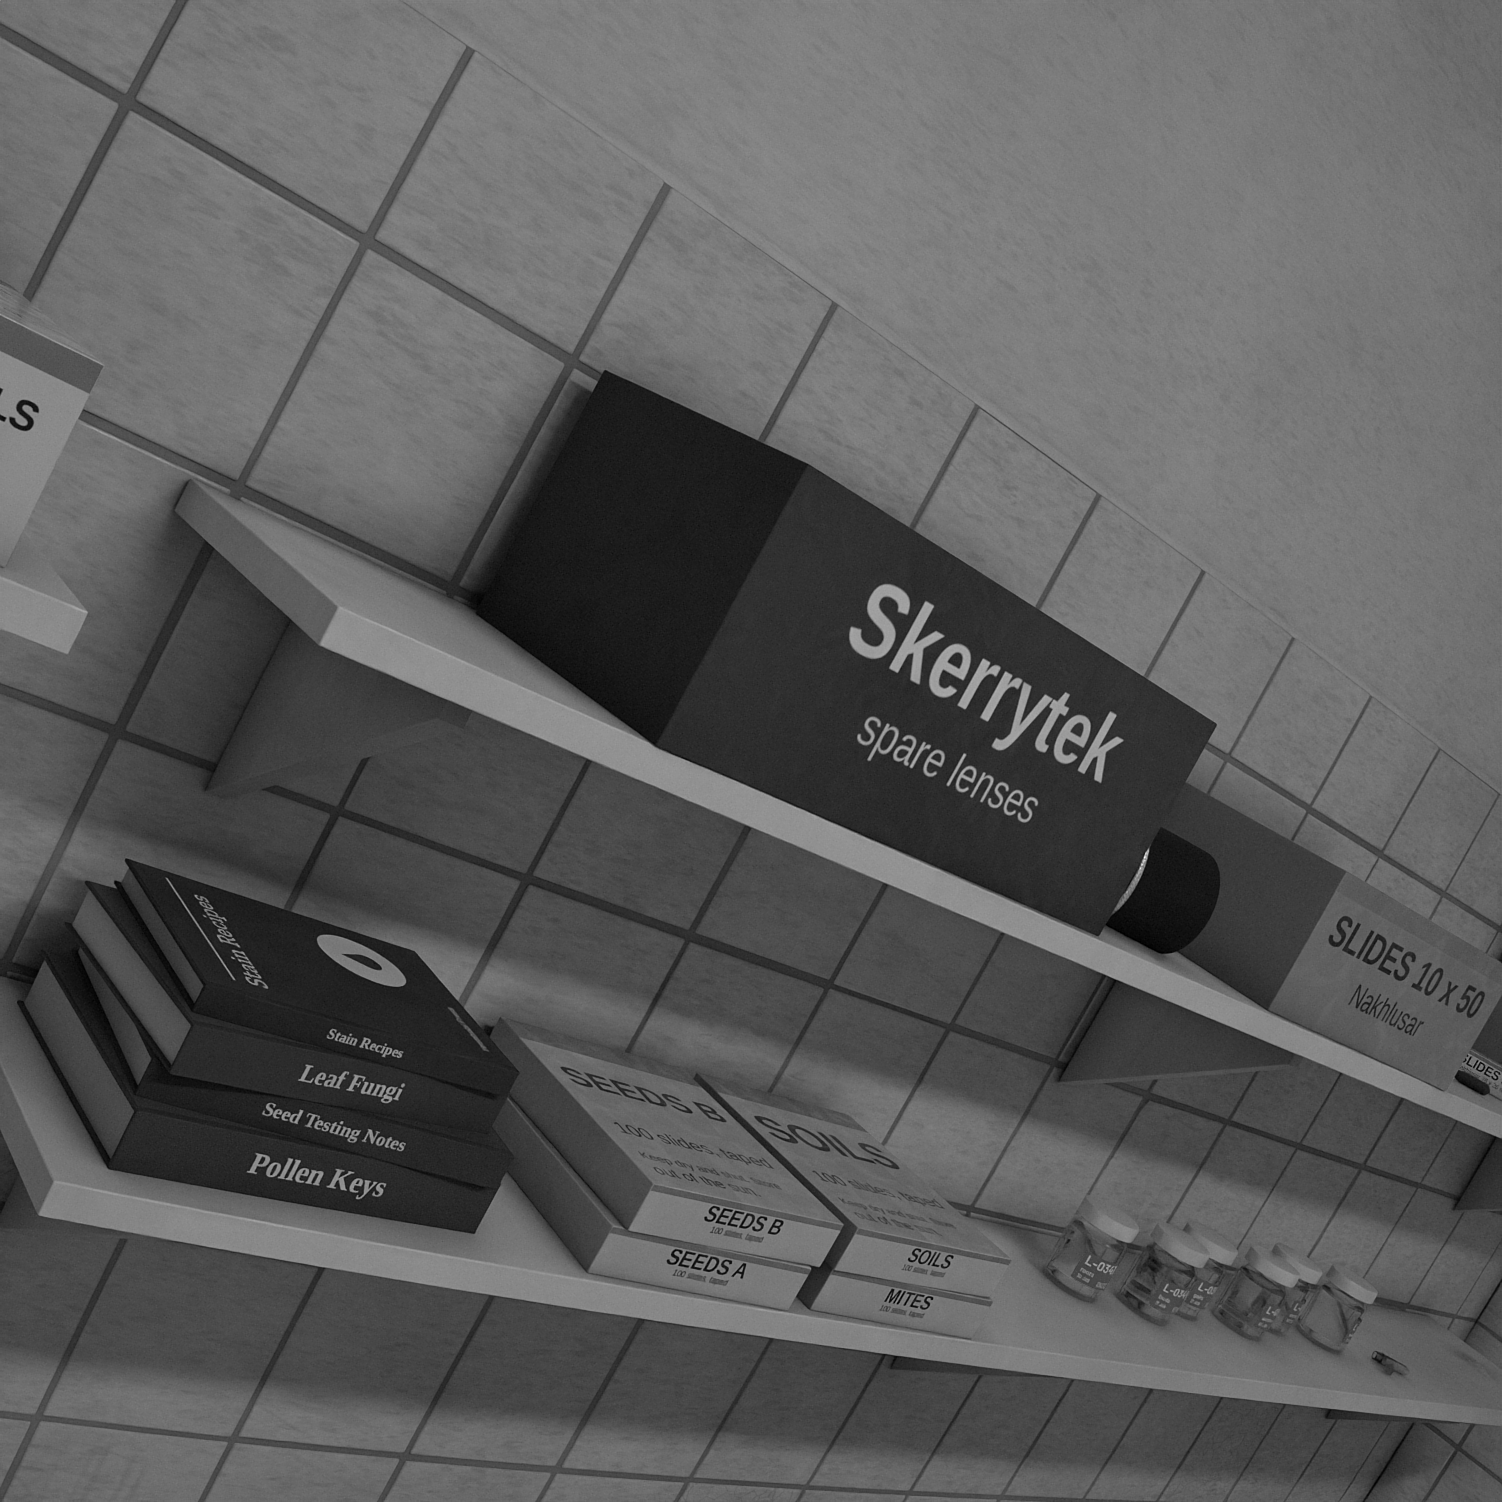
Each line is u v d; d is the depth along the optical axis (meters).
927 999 1.471
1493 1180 2.143
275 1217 0.924
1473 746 1.811
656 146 1.065
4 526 0.710
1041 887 1.165
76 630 0.726
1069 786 1.143
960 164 1.191
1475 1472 2.282
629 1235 1.073
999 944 1.496
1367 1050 1.470
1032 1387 1.783
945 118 1.171
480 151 0.997
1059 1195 1.680
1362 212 1.426
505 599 1.064
